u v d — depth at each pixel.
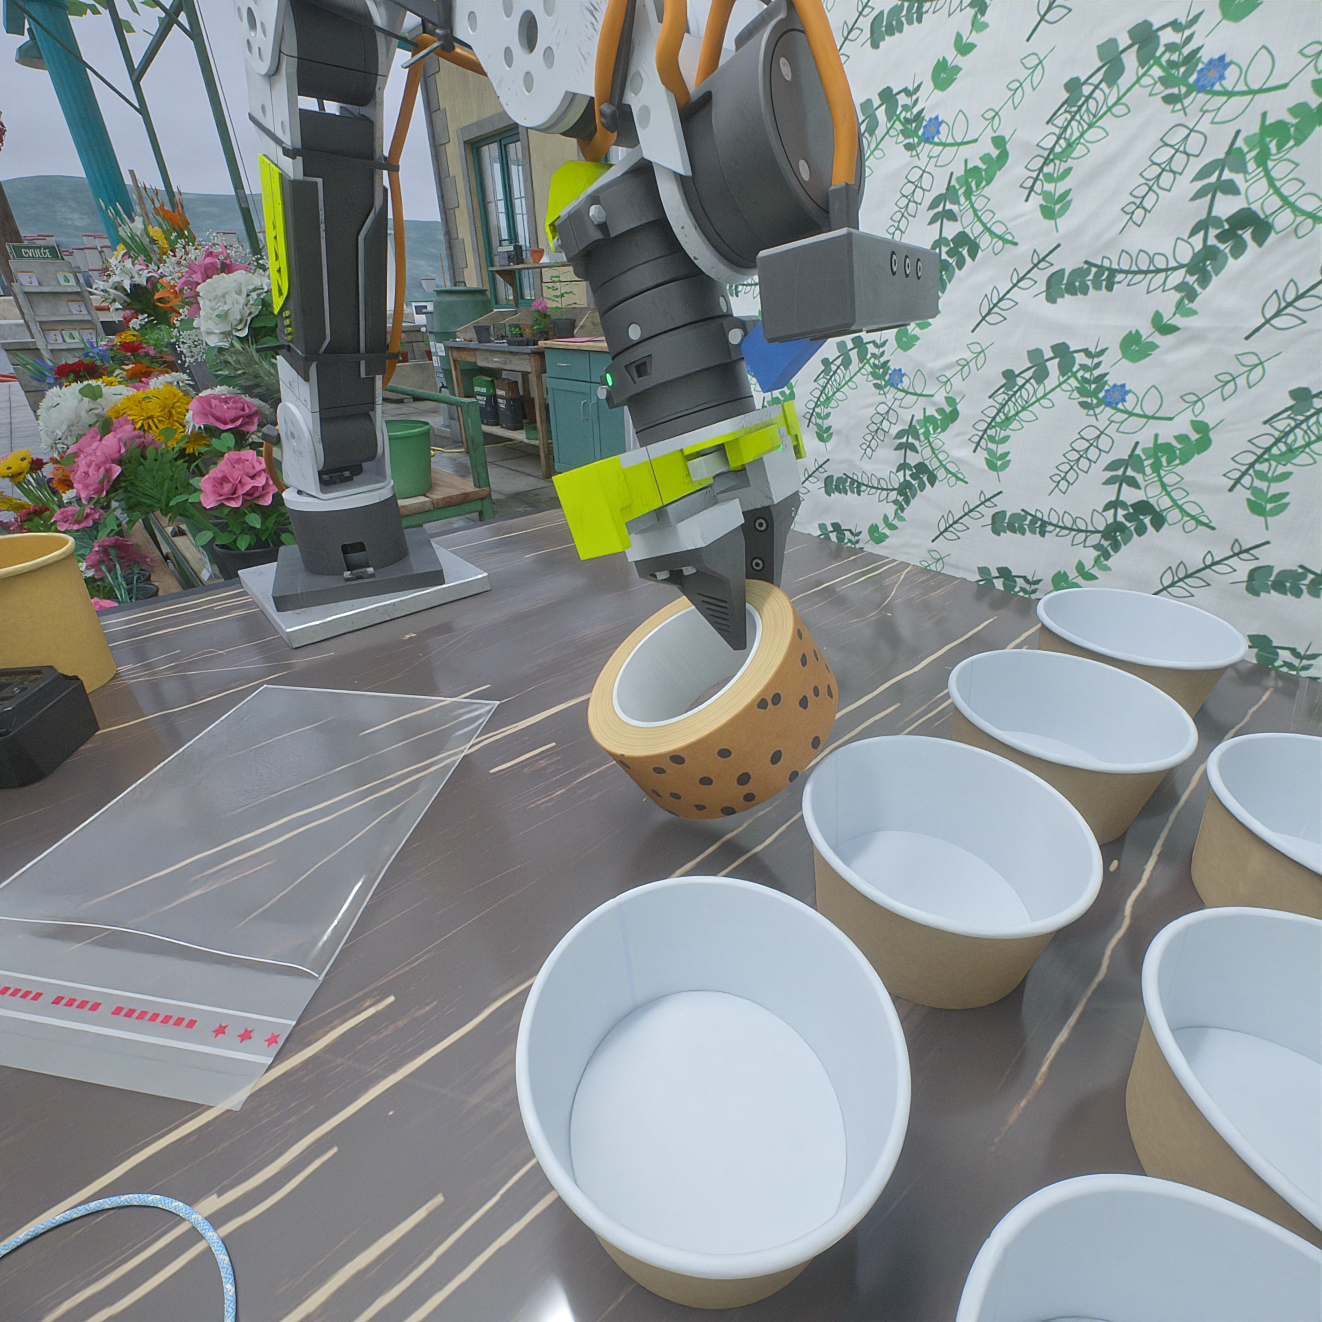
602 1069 0.234
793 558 0.703
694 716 0.272
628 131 0.269
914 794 0.328
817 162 0.216
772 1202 0.199
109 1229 0.202
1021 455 0.569
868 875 0.310
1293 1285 0.150
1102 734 0.381
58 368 1.959
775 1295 0.186
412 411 7.660
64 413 1.411
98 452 1.132
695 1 0.258
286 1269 0.193
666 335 0.265
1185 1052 0.236
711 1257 0.147
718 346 0.265
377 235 0.454
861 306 0.198
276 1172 0.215
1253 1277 0.155
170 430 1.325
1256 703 0.445
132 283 2.016
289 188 0.401
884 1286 0.188
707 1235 0.193
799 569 0.675
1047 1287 0.170
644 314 0.263
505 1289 0.188
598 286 0.271
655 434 0.283
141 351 3.125
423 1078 0.240
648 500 0.252
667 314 0.262
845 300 0.192
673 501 0.274
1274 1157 0.207
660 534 0.271
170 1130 0.226
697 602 0.305
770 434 0.290
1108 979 0.269
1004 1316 0.165
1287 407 0.435
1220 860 0.288
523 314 4.982
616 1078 0.232
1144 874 0.317
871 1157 0.179
